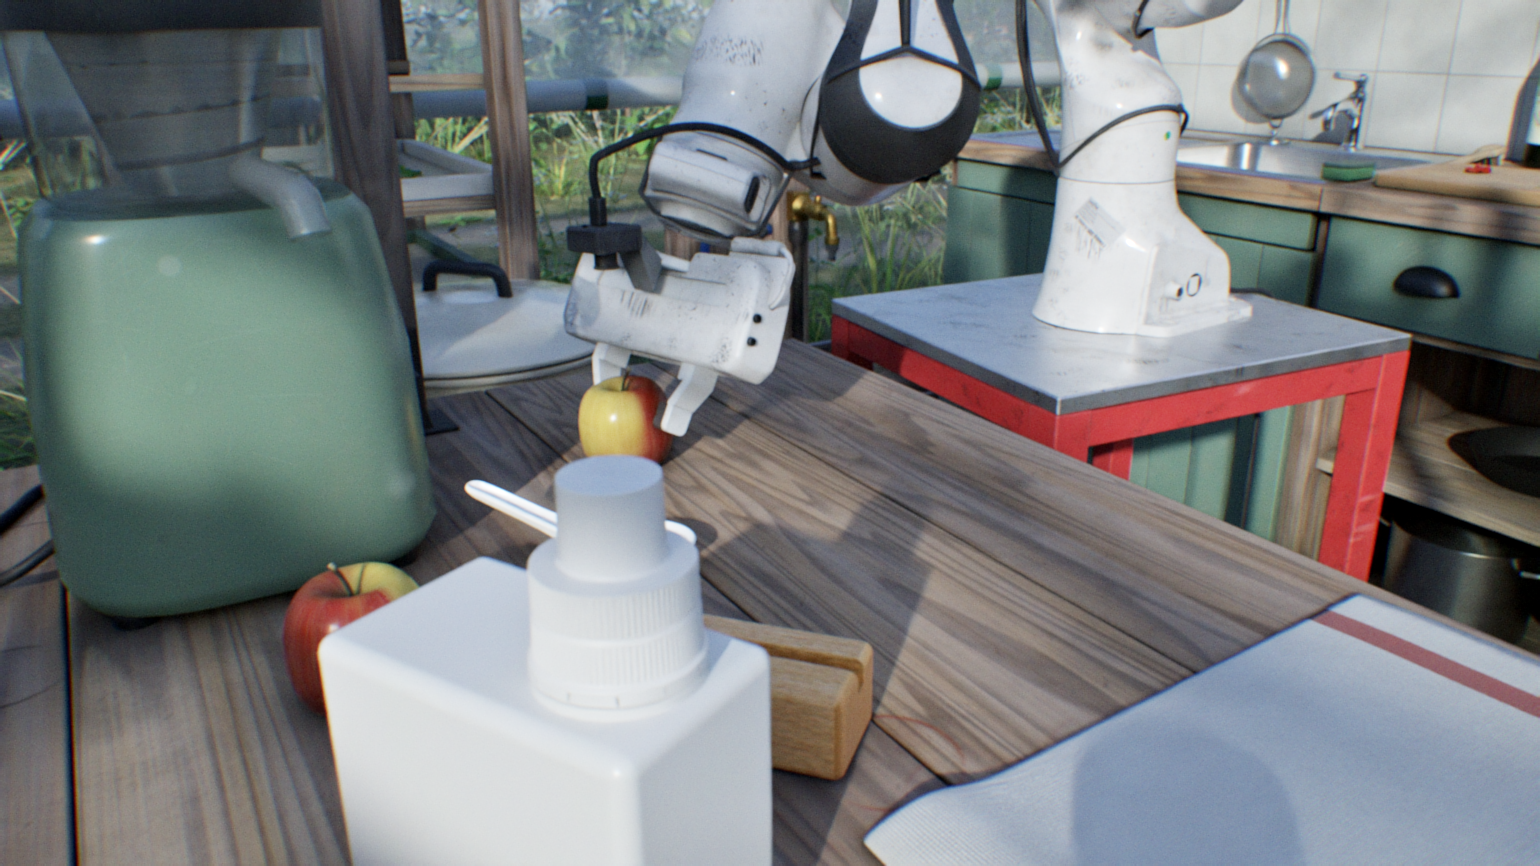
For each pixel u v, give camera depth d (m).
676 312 0.761
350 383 0.593
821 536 0.683
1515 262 1.658
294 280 0.567
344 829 0.440
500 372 1.147
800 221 2.419
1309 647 0.550
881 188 0.771
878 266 5.331
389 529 0.626
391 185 0.834
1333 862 0.411
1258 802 0.442
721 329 0.726
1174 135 1.079
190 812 0.450
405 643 0.335
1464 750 0.472
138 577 0.568
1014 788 0.451
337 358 0.587
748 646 0.332
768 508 0.723
